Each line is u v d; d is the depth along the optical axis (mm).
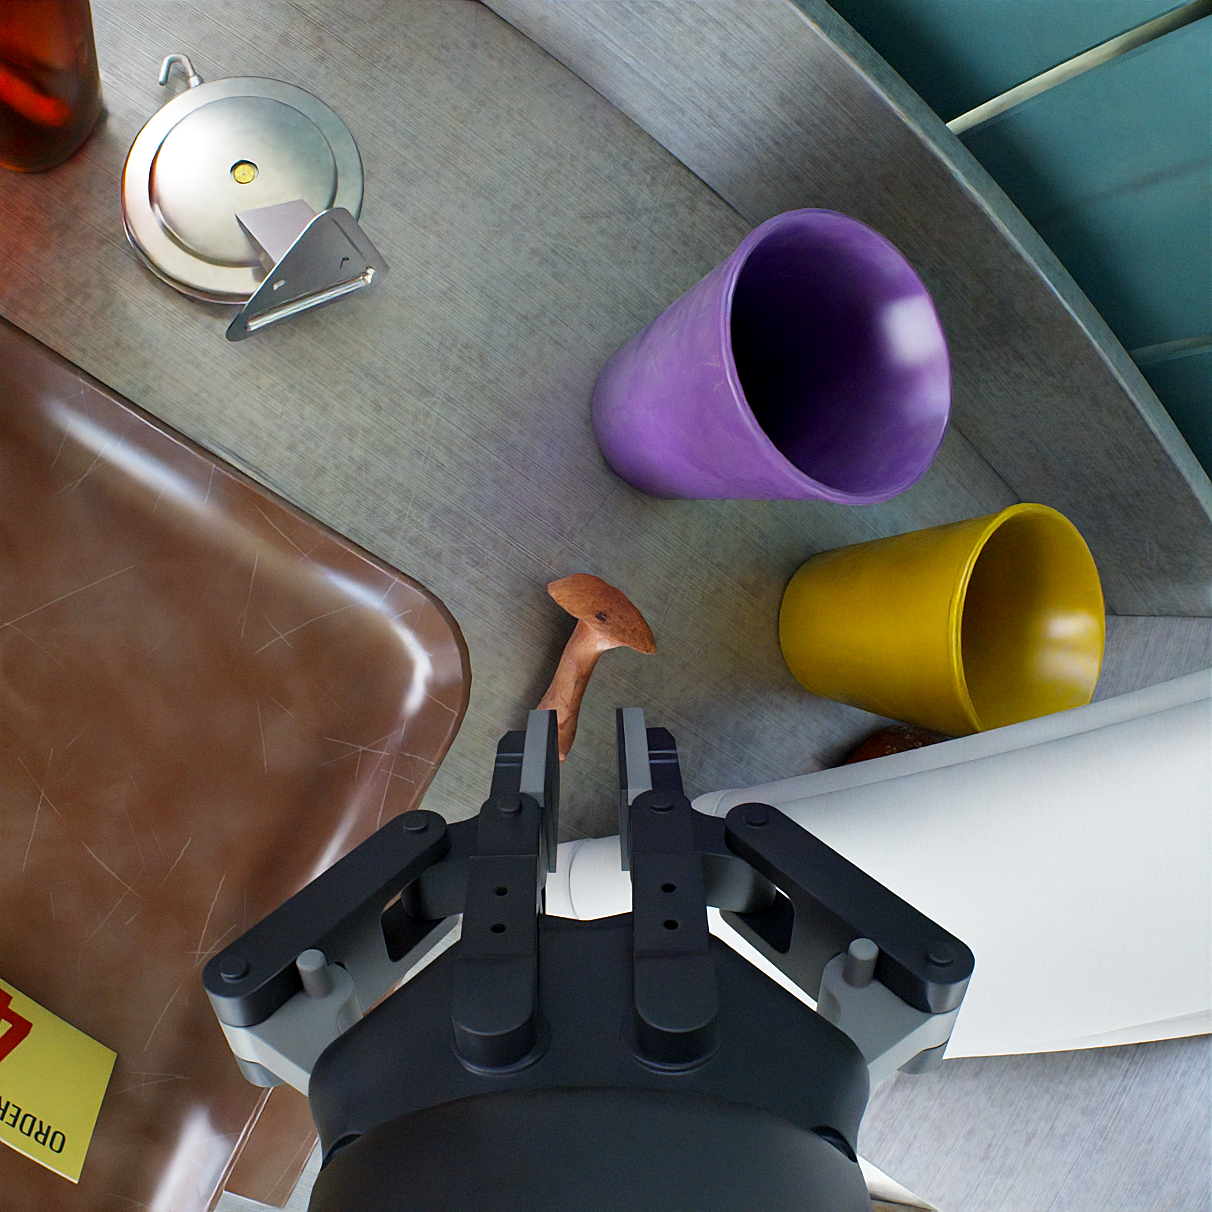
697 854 150
